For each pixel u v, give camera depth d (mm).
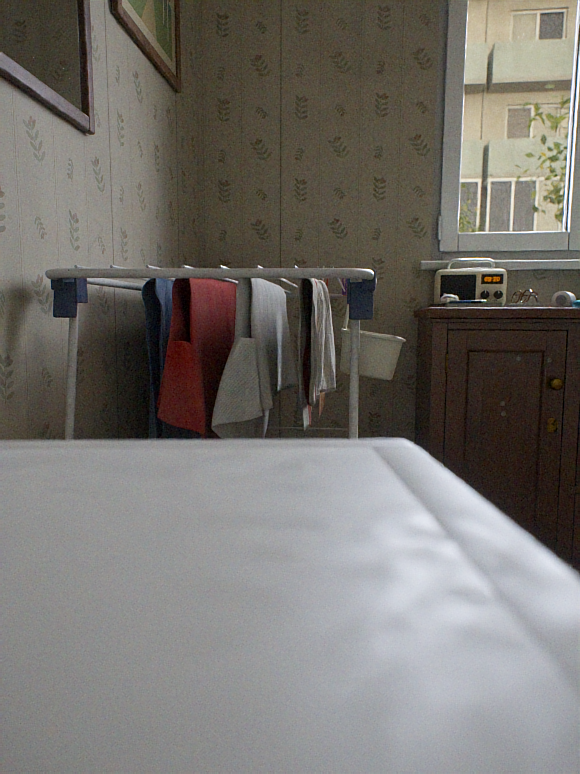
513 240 2172
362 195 2111
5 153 1003
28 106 1070
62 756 100
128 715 110
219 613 147
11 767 98
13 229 1027
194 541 194
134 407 1591
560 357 1674
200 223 2178
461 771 97
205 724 108
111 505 231
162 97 1778
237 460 304
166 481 265
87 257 1304
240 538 197
